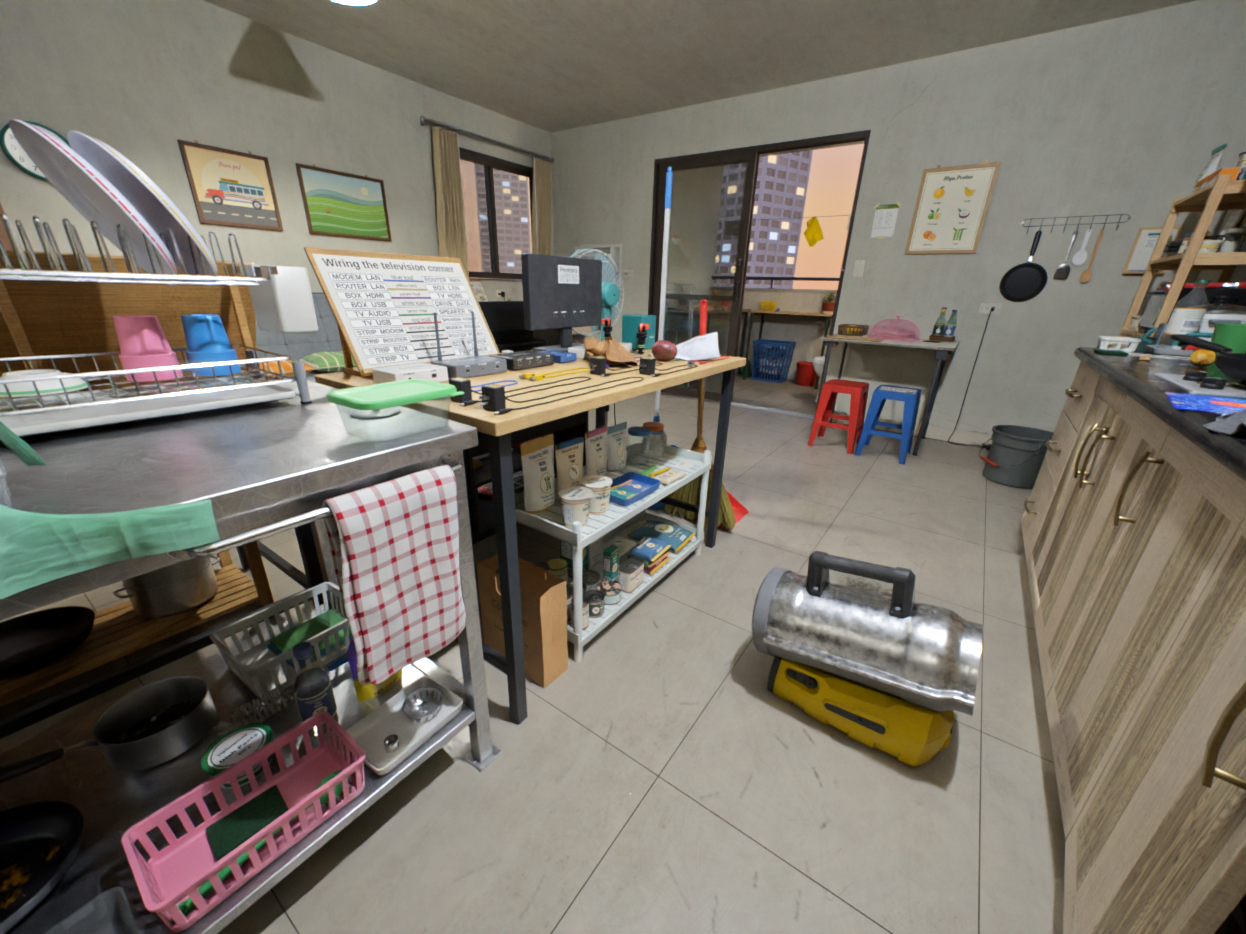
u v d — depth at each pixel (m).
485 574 1.352
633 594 1.625
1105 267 2.965
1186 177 2.699
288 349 3.256
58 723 1.198
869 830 1.008
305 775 0.914
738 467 3.011
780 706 1.296
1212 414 0.833
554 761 1.130
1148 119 2.718
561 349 1.795
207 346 0.937
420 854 0.943
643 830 0.994
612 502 1.508
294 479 0.633
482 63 3.410
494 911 0.862
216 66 2.872
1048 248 3.081
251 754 0.864
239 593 1.577
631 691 1.329
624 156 4.536
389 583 0.740
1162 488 0.911
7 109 2.344
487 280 4.715
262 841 0.780
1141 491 1.001
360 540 0.684
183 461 0.662
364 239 3.730
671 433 3.666
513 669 1.155
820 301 5.553
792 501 2.550
